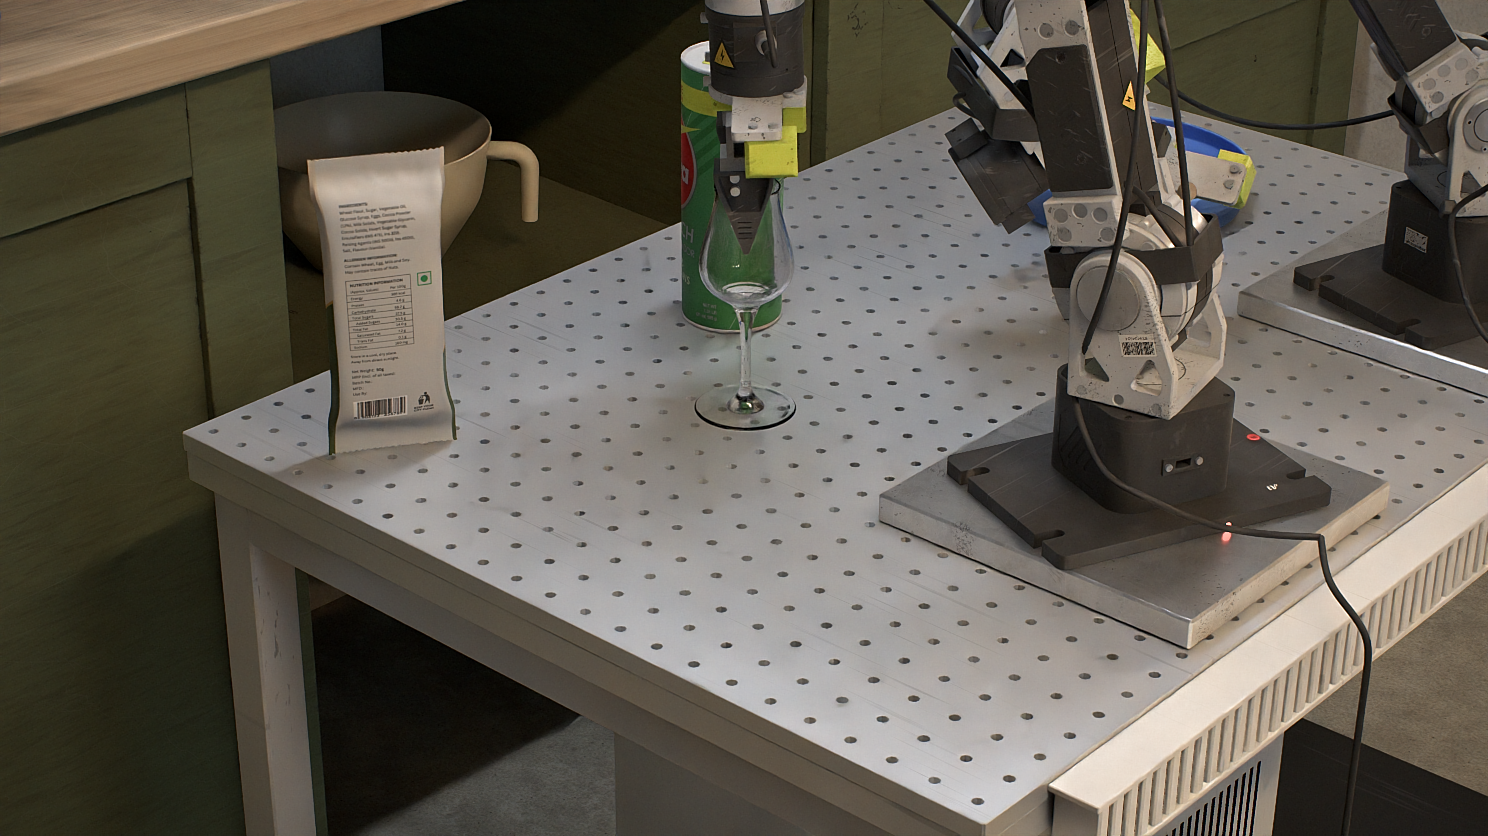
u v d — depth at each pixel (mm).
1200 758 1343
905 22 2301
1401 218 1742
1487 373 1655
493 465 1572
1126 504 1466
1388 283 1752
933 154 2028
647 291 1800
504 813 2490
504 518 1514
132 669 1894
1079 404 1470
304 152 2377
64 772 1879
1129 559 1442
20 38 1700
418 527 1504
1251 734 1382
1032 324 1754
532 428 1615
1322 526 1476
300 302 2262
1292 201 1950
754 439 1604
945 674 1371
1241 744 1376
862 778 1300
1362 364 1704
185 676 1934
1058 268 1451
